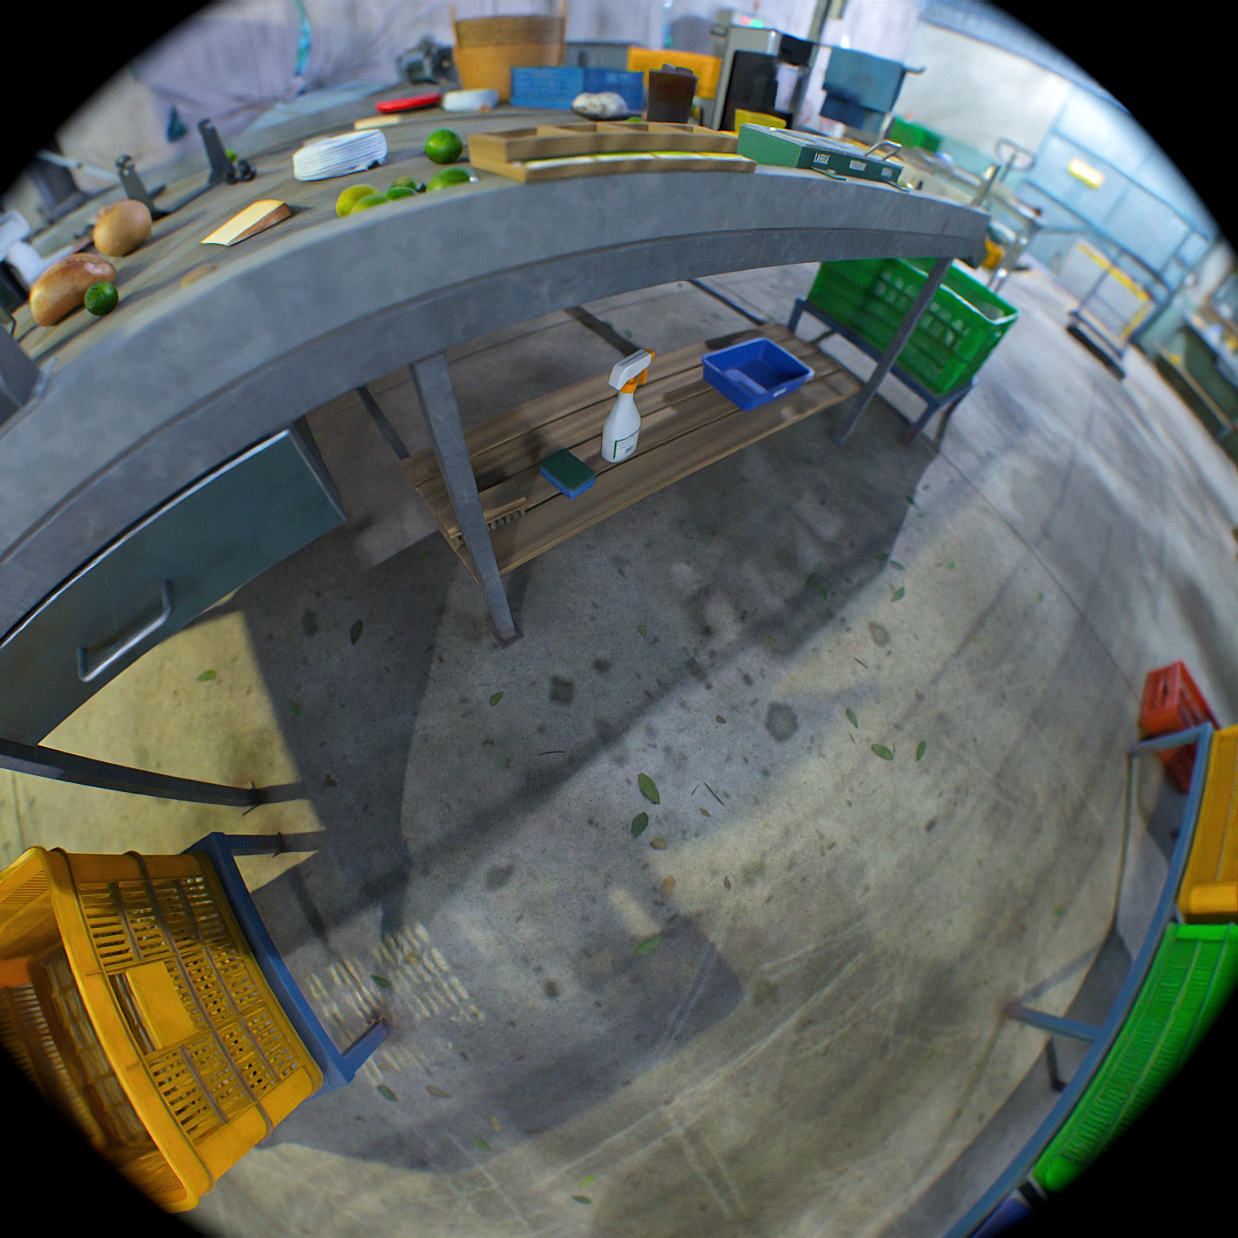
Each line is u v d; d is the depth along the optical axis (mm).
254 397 258
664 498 1108
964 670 965
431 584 970
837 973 678
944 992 645
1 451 136
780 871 765
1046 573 1136
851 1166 478
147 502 249
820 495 1158
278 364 252
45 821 624
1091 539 1249
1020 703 935
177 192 667
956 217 534
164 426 222
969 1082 540
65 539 209
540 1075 584
